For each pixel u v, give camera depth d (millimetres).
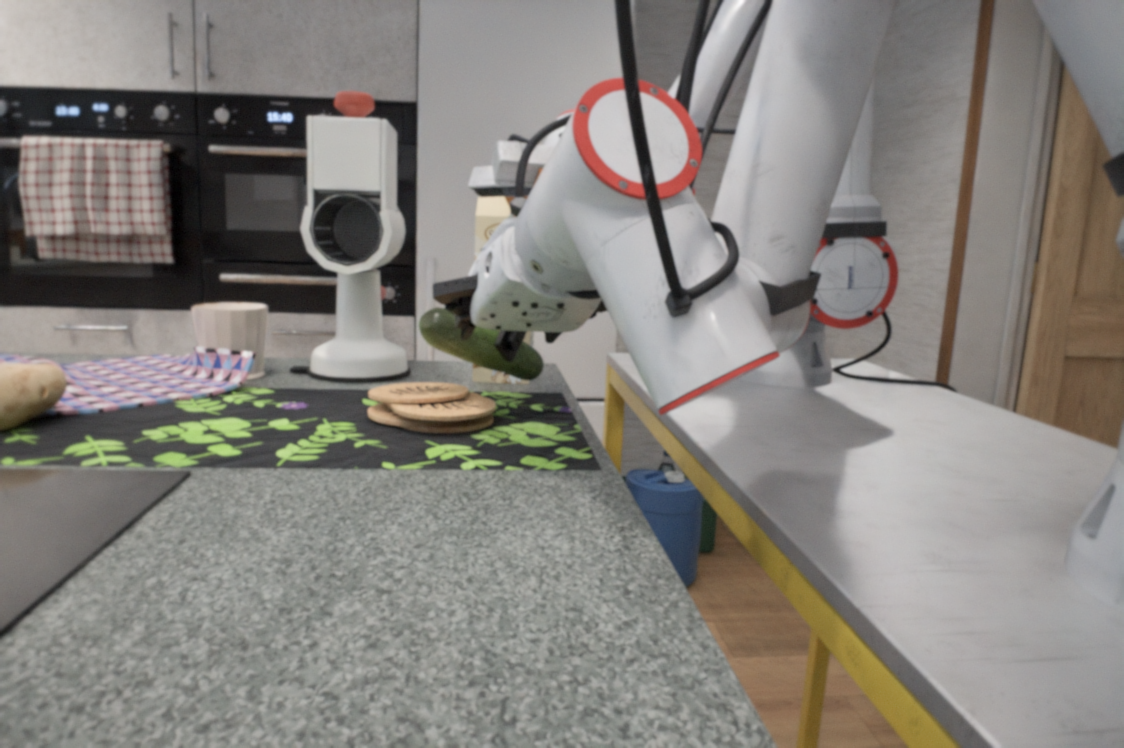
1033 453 695
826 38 444
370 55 2006
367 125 833
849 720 1735
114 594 368
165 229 1975
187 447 614
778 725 1710
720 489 621
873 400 913
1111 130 284
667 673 322
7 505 464
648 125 425
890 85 2545
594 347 2206
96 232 1944
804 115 457
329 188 841
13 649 315
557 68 2045
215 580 388
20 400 625
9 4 1883
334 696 296
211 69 1969
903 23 2463
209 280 2072
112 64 1939
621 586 403
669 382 417
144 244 2006
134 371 898
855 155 818
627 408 2901
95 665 307
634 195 408
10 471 526
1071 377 2208
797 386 980
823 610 428
